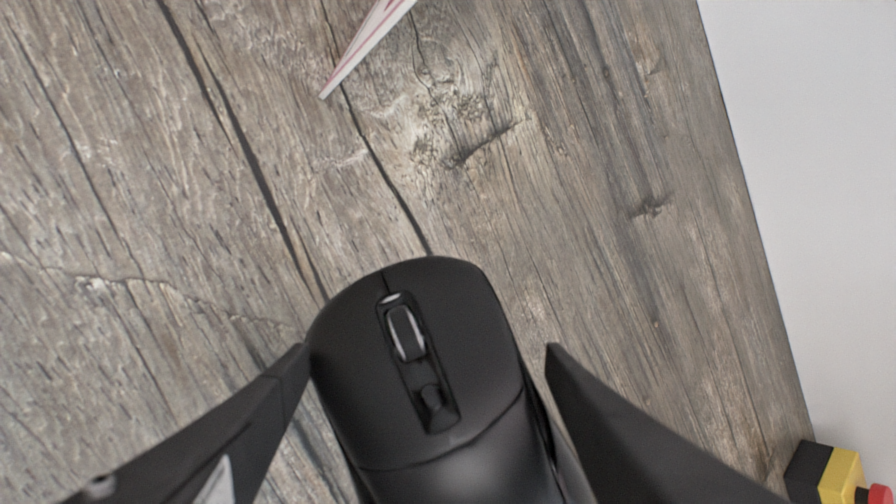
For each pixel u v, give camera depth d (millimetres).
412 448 105
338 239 231
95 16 180
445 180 272
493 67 300
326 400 118
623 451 79
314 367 126
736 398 459
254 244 208
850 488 477
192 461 71
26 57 167
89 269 174
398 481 103
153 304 185
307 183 224
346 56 218
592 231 347
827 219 462
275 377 103
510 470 103
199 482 68
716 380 439
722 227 467
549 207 322
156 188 188
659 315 391
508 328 126
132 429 178
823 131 435
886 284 448
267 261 211
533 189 314
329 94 234
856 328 484
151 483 66
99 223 176
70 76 174
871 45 386
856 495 481
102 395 173
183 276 191
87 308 173
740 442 458
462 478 101
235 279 203
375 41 177
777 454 504
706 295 439
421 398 111
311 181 225
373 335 124
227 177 203
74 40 176
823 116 430
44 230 167
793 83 437
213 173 200
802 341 531
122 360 178
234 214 204
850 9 387
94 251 175
